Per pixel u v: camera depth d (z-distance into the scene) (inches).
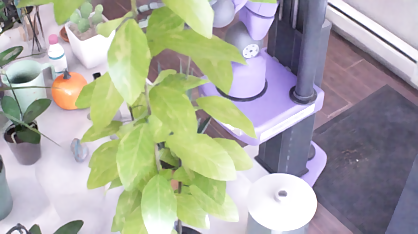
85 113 70.38
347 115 110.55
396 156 102.81
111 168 37.21
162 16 31.17
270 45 73.47
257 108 67.16
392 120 109.48
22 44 80.70
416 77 110.79
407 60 111.12
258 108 67.16
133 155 33.53
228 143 41.95
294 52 69.78
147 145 33.75
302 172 87.61
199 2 27.73
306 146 83.44
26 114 61.41
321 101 69.89
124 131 39.32
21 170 63.81
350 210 94.40
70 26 75.69
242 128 36.89
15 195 61.22
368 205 95.16
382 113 110.89
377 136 106.47
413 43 111.42
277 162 85.26
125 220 41.37
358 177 99.55
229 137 107.08
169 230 37.16
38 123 69.19
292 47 69.64
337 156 103.13
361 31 118.75
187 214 42.34
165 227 37.13
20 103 68.44
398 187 97.63
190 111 31.37
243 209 59.98
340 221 93.13
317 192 97.42
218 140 41.73
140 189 38.70
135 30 28.62
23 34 80.20
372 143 105.26
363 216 93.45
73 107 69.15
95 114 30.84
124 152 33.45
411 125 108.45
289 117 67.39
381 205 95.07
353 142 105.47
